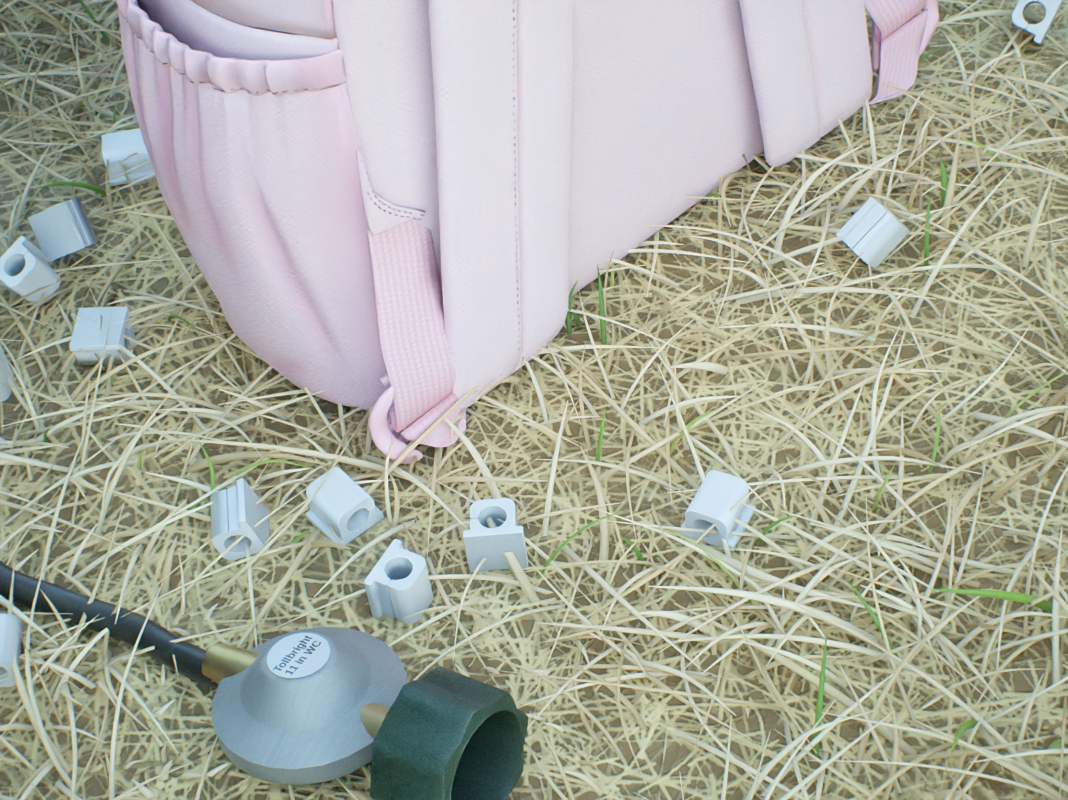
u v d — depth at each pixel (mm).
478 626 739
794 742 679
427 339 763
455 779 689
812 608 717
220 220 732
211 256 762
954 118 878
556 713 712
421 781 651
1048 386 790
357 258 736
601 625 722
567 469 782
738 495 748
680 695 713
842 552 736
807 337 795
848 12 837
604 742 703
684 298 836
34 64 972
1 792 711
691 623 721
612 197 813
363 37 673
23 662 740
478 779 687
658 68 790
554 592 746
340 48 671
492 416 803
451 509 774
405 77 695
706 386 805
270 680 682
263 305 760
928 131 888
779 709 705
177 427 808
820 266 841
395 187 721
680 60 797
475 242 743
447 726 651
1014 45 906
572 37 724
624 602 721
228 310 792
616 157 801
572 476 780
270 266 741
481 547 744
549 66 720
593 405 802
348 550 766
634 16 762
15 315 848
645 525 743
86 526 785
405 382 763
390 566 738
